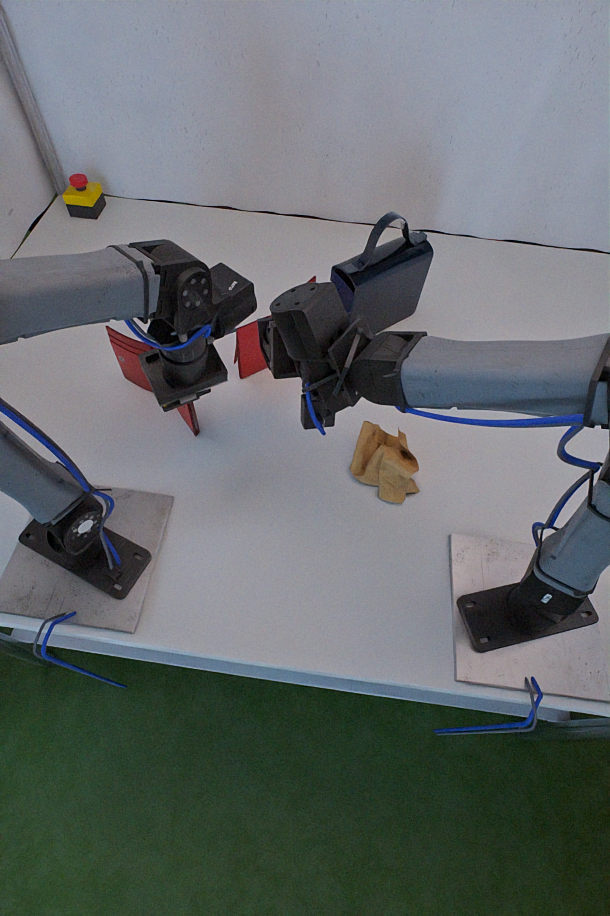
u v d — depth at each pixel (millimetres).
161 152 1076
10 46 927
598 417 343
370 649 629
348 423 826
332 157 1033
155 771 1243
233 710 1327
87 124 1044
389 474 733
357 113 954
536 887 1150
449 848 1182
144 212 1142
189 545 696
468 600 649
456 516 739
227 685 1361
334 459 786
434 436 819
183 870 1140
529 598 574
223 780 1238
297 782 1242
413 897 1130
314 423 551
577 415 333
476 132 957
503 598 652
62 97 1002
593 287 1058
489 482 774
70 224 1105
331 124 979
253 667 1180
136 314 449
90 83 972
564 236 1113
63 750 1259
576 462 421
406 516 736
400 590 673
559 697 606
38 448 774
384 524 727
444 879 1150
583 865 1176
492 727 675
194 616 643
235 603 654
